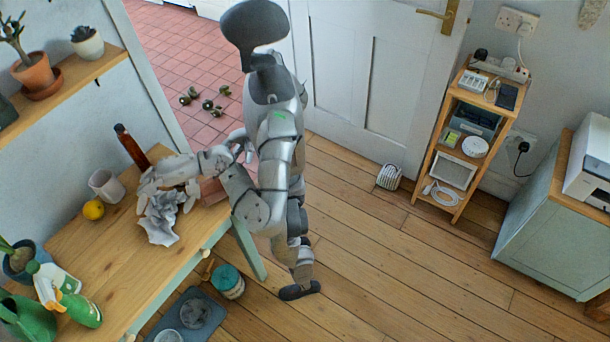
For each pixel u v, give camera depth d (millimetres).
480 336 1433
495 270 1618
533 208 1297
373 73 1613
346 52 1623
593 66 1151
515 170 1705
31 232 960
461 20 1176
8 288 894
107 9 887
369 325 1491
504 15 1197
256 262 1462
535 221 1279
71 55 855
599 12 961
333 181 1991
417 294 1567
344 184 1975
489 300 1530
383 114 1761
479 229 1762
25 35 737
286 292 1570
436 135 1423
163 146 1229
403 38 1373
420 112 1587
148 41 3088
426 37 1308
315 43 1702
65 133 944
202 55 2876
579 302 1487
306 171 2045
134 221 1034
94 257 959
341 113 1956
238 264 1693
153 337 1474
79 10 829
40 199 950
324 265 1674
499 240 1652
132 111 1121
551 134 1448
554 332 1415
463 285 1582
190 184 694
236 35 621
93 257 959
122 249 975
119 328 832
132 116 1129
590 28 1072
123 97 1068
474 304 1523
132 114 1126
